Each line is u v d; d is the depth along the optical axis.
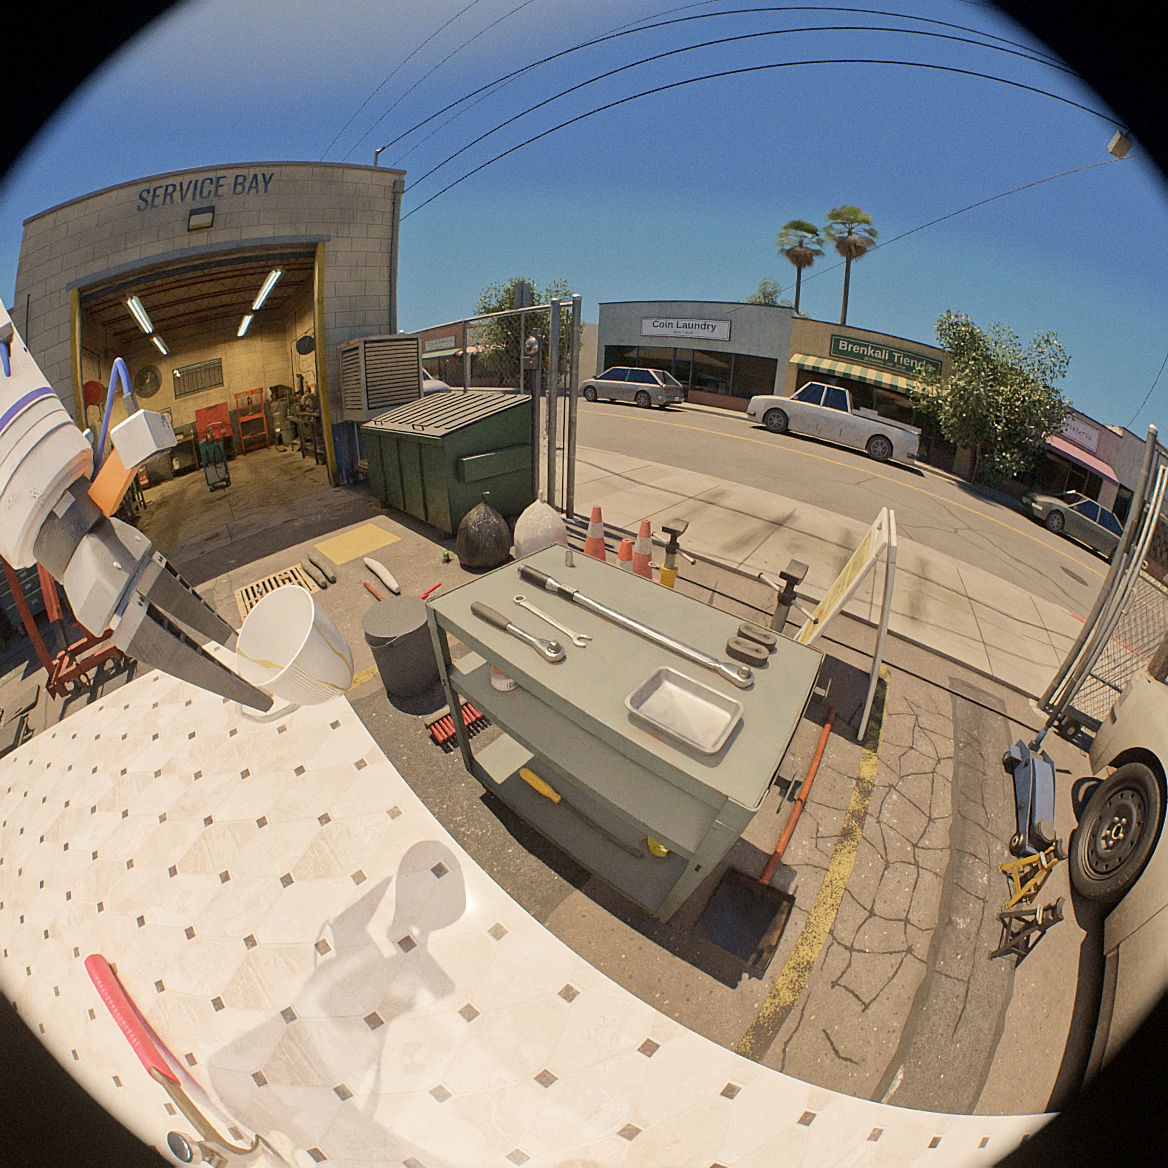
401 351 3.740
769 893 0.952
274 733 0.488
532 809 1.091
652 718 0.601
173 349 5.183
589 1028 0.222
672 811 0.690
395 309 4.092
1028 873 0.612
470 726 1.563
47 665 0.904
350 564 2.732
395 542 3.083
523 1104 0.144
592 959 0.809
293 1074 0.107
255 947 0.218
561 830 1.035
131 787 0.310
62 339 1.031
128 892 0.180
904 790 1.211
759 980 0.706
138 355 4.453
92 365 2.565
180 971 0.141
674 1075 0.172
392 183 3.106
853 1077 0.335
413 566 2.736
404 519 3.529
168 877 0.234
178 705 0.480
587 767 0.781
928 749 1.371
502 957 0.285
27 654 1.112
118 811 0.265
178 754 0.398
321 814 0.394
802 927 0.831
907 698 1.679
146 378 4.904
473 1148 0.091
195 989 0.134
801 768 1.386
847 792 1.256
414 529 3.323
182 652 0.160
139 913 0.167
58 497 0.087
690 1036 0.209
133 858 0.224
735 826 0.506
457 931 0.303
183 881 0.241
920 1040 0.346
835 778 1.323
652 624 0.872
